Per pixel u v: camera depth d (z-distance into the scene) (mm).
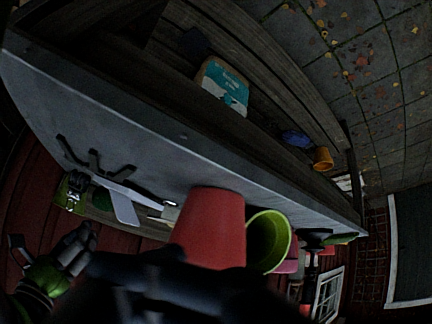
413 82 578
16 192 333
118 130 128
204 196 198
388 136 1055
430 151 957
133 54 171
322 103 722
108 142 154
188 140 140
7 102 235
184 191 260
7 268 196
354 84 805
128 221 303
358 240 2230
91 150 180
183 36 562
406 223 1588
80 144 180
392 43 485
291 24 640
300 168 336
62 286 121
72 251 162
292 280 514
